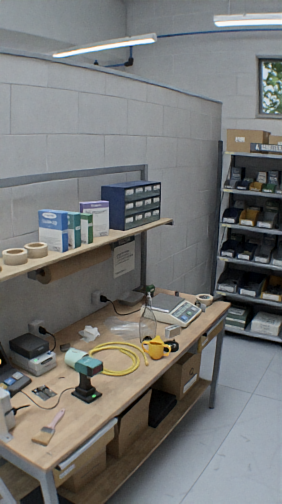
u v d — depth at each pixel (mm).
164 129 2990
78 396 1604
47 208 2062
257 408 2840
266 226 3593
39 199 2000
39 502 1617
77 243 1935
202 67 3955
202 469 2229
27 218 1949
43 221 1871
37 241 2036
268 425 2624
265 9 3412
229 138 3619
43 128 1933
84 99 2157
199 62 3957
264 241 3903
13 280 1887
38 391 1640
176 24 3970
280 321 3862
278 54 3489
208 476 2162
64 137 2078
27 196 1925
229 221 3778
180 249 3555
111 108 2385
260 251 3902
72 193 2214
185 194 3479
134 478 2161
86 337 2141
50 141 1994
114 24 4102
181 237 3534
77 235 1926
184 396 2639
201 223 3888
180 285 3675
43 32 3252
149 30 4158
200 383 2794
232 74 3804
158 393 2559
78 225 1920
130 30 4283
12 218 1864
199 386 2756
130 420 2066
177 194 3342
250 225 3672
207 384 2779
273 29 3339
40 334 2034
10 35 3090
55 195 2098
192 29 3892
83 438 1364
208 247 4150
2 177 1766
